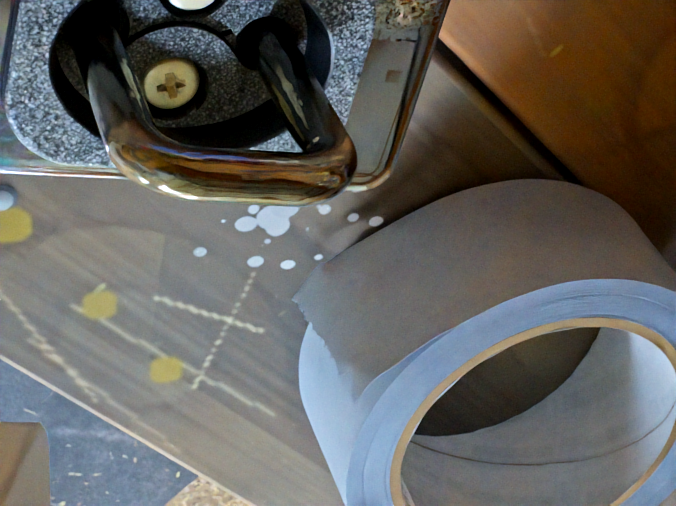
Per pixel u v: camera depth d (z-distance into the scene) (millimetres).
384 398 367
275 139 299
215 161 248
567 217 385
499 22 368
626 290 369
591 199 399
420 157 386
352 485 383
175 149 247
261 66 289
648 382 417
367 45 292
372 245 389
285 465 442
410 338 362
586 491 426
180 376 407
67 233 367
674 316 380
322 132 265
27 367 389
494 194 390
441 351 363
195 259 384
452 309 363
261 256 389
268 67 286
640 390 422
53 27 270
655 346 402
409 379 365
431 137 384
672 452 414
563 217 384
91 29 275
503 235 377
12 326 379
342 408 381
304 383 410
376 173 319
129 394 406
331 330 379
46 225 363
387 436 375
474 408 451
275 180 251
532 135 424
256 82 303
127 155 247
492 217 383
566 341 446
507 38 371
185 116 302
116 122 251
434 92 375
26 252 368
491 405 453
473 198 390
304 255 394
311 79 280
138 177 248
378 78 304
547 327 369
